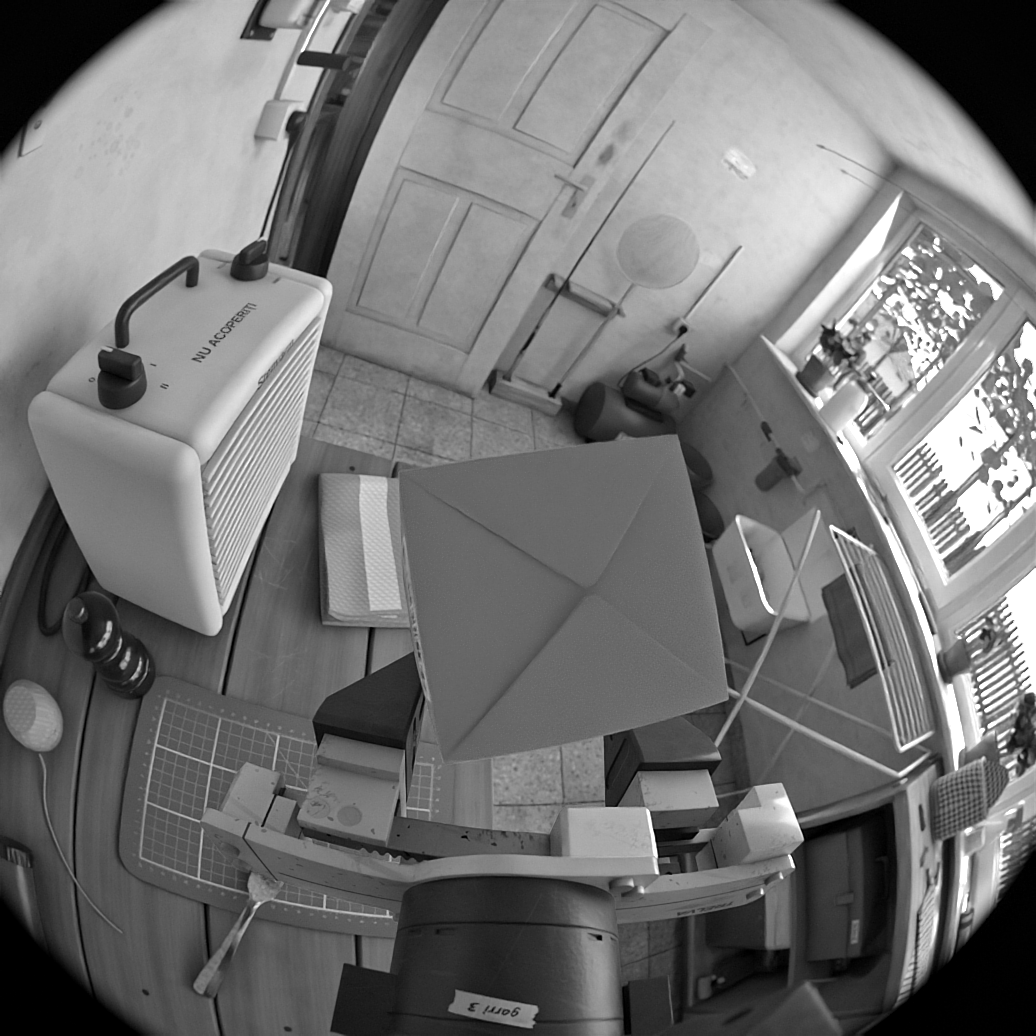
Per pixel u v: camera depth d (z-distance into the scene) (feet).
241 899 0.722
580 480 0.271
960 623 2.975
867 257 4.378
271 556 1.319
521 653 0.253
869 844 2.269
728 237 5.000
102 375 0.523
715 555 5.172
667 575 0.264
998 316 2.454
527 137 3.751
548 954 0.200
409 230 4.689
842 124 3.027
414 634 0.310
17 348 0.598
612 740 0.467
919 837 1.695
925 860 1.591
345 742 0.364
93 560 0.817
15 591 0.753
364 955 0.764
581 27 2.524
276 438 1.092
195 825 0.784
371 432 5.482
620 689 0.249
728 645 5.760
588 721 0.245
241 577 1.234
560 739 0.243
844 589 3.205
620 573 0.264
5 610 0.702
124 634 0.832
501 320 5.663
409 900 0.264
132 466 0.558
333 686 1.192
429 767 1.166
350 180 4.213
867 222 4.052
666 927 3.331
